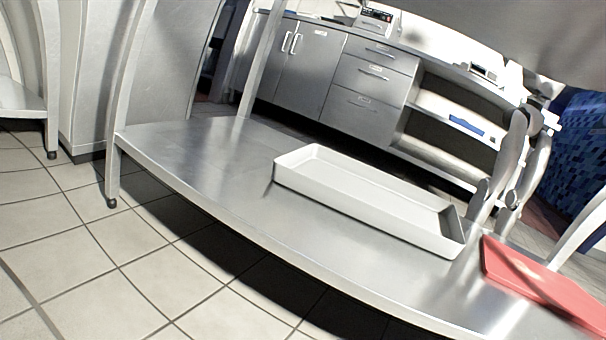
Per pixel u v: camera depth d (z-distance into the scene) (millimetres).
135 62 648
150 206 882
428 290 496
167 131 821
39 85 919
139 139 703
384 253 584
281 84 2323
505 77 2115
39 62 879
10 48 954
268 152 932
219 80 2466
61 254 521
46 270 472
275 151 962
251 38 2358
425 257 615
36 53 874
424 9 806
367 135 2121
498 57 2101
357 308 768
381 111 2047
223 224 948
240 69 2454
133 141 679
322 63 2155
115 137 689
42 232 550
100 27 724
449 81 2384
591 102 4157
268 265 835
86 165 917
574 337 449
